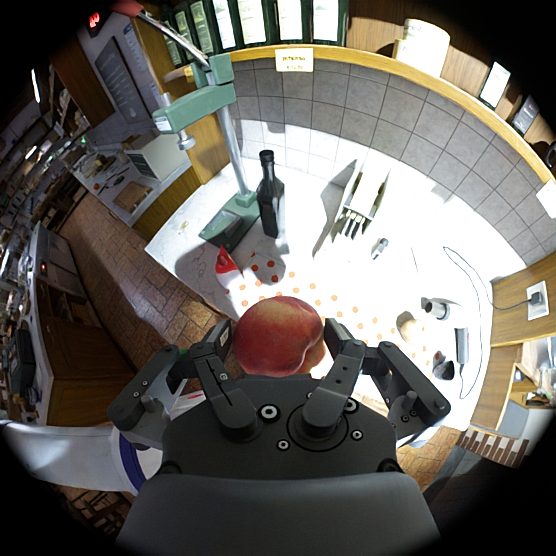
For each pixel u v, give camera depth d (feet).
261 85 1.232
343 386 0.181
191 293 4.812
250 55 0.552
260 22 0.346
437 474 1.682
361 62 0.391
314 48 0.415
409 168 1.251
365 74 0.727
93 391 2.282
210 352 0.288
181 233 1.932
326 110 1.235
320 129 1.468
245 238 1.813
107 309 4.843
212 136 1.815
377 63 0.356
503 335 0.853
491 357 0.944
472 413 0.786
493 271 1.187
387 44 0.389
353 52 0.359
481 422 0.592
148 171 2.303
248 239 1.805
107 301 4.966
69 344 2.313
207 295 1.613
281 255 1.704
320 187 2.026
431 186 1.222
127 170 2.973
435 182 1.156
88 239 6.535
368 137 1.260
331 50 0.395
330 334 0.388
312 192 1.999
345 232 1.315
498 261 1.053
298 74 0.987
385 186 1.221
